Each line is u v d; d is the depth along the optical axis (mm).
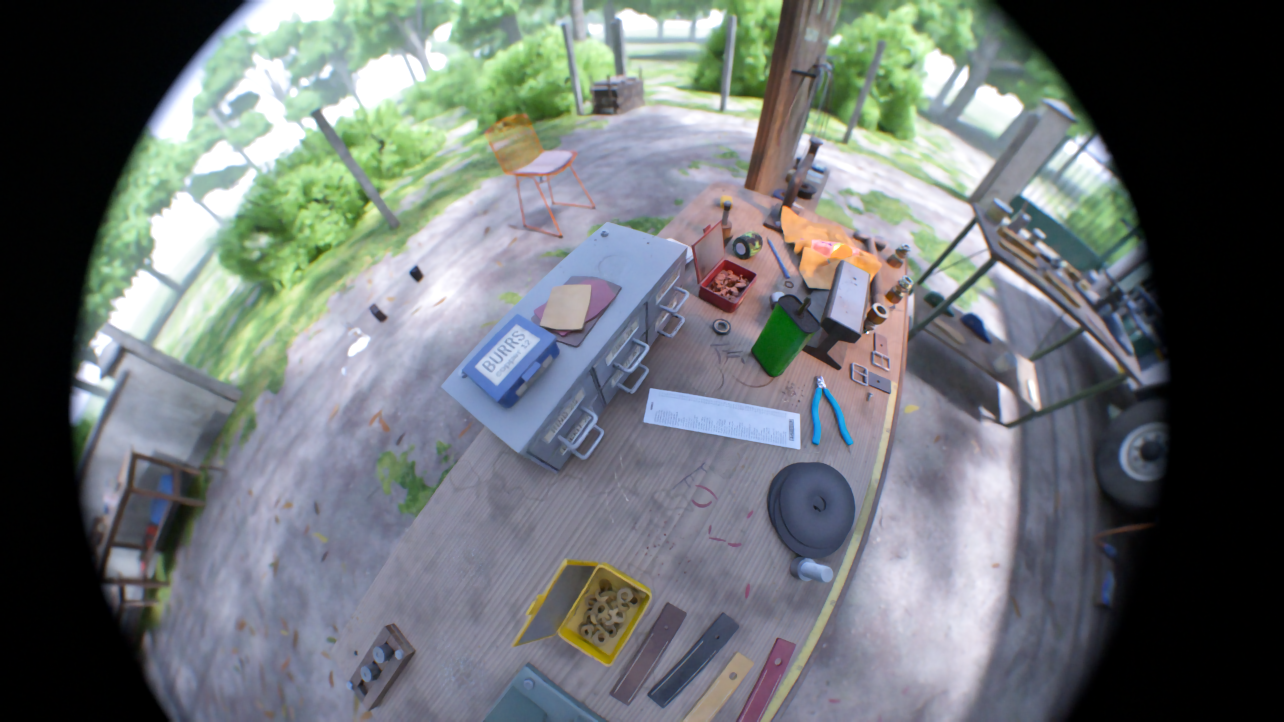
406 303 1855
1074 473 806
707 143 2622
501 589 341
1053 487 823
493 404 305
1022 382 919
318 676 829
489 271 1869
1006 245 617
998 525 845
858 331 352
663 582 332
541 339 299
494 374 285
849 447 376
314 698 771
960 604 753
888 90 2565
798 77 571
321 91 9730
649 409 431
